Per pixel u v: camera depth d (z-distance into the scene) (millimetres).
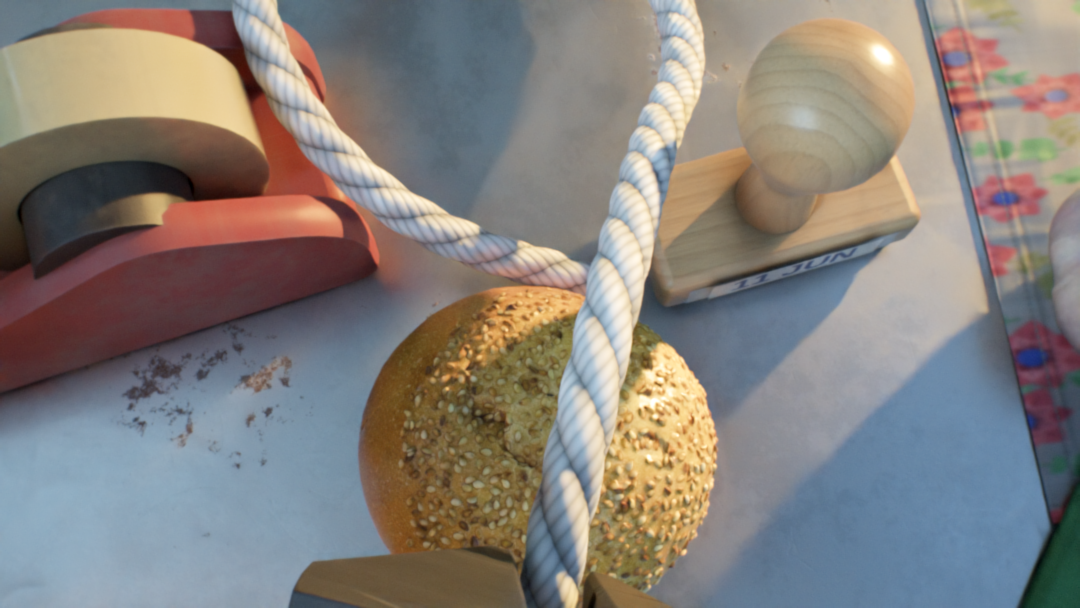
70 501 244
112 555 241
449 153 268
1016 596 237
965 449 246
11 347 225
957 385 250
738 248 242
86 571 240
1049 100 270
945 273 258
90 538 242
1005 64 272
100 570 240
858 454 246
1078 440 245
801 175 197
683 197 246
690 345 253
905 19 277
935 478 244
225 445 248
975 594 237
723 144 268
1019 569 238
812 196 230
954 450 246
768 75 194
